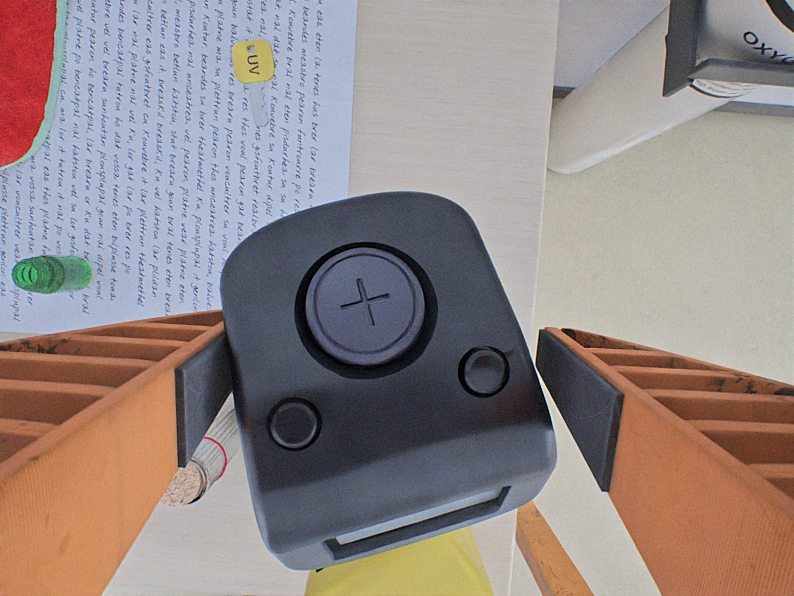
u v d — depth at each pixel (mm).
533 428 78
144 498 59
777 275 1266
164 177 351
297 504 75
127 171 350
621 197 1252
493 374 77
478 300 80
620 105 819
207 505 363
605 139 938
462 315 79
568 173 1235
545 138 353
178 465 69
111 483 52
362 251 79
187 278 354
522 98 351
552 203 1251
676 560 52
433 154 352
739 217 1258
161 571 365
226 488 363
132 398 55
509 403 78
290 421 74
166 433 64
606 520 1293
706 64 546
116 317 355
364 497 77
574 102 980
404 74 350
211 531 364
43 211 351
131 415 55
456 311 79
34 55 343
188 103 348
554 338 93
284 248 81
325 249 81
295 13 346
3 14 341
